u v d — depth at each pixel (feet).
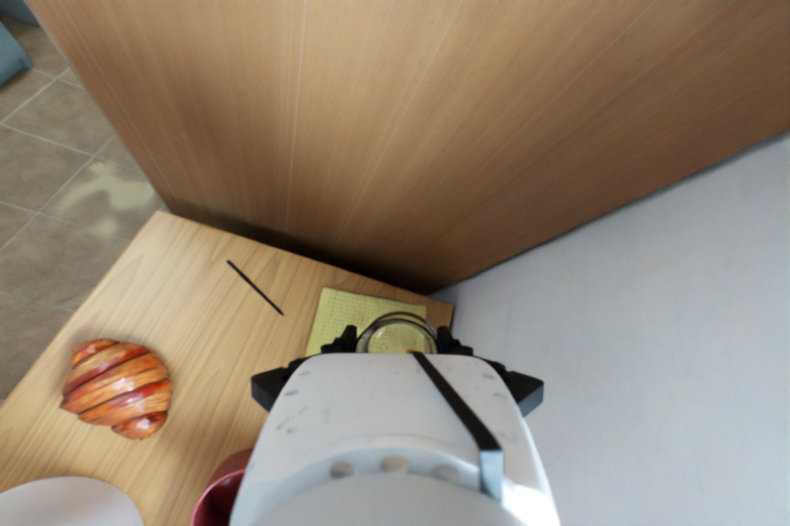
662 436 0.726
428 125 0.942
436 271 1.944
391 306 1.750
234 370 1.446
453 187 1.176
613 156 0.891
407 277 2.157
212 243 1.612
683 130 0.776
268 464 0.302
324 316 1.609
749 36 0.585
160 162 1.507
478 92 0.809
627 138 0.831
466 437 0.330
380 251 1.864
